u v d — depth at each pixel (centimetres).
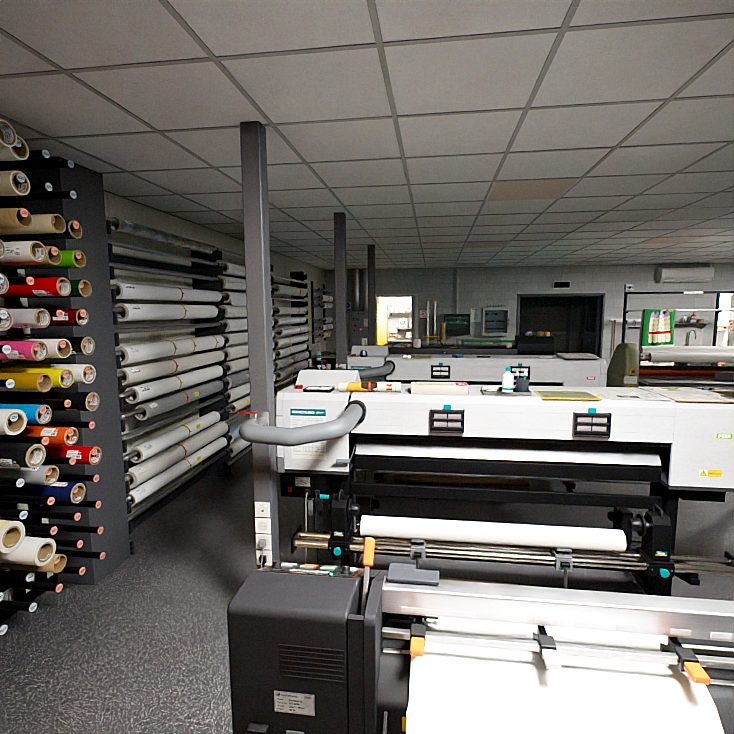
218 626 261.2
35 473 224.0
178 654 240.1
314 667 98.7
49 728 197.9
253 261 229.1
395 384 265.3
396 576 109.7
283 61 167.9
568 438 246.0
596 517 394.7
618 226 510.9
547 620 102.5
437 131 234.8
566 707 94.3
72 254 240.9
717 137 245.1
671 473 240.9
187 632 256.5
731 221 484.7
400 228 513.6
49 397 252.9
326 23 145.7
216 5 136.8
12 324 216.2
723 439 235.4
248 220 226.9
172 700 211.8
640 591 291.3
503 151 265.2
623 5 137.8
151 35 151.6
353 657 97.2
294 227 505.8
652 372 601.1
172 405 384.4
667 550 230.2
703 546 345.8
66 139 242.8
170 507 419.5
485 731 83.7
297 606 99.6
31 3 135.5
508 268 986.4
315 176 312.9
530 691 96.5
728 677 98.0
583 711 93.6
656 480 251.5
